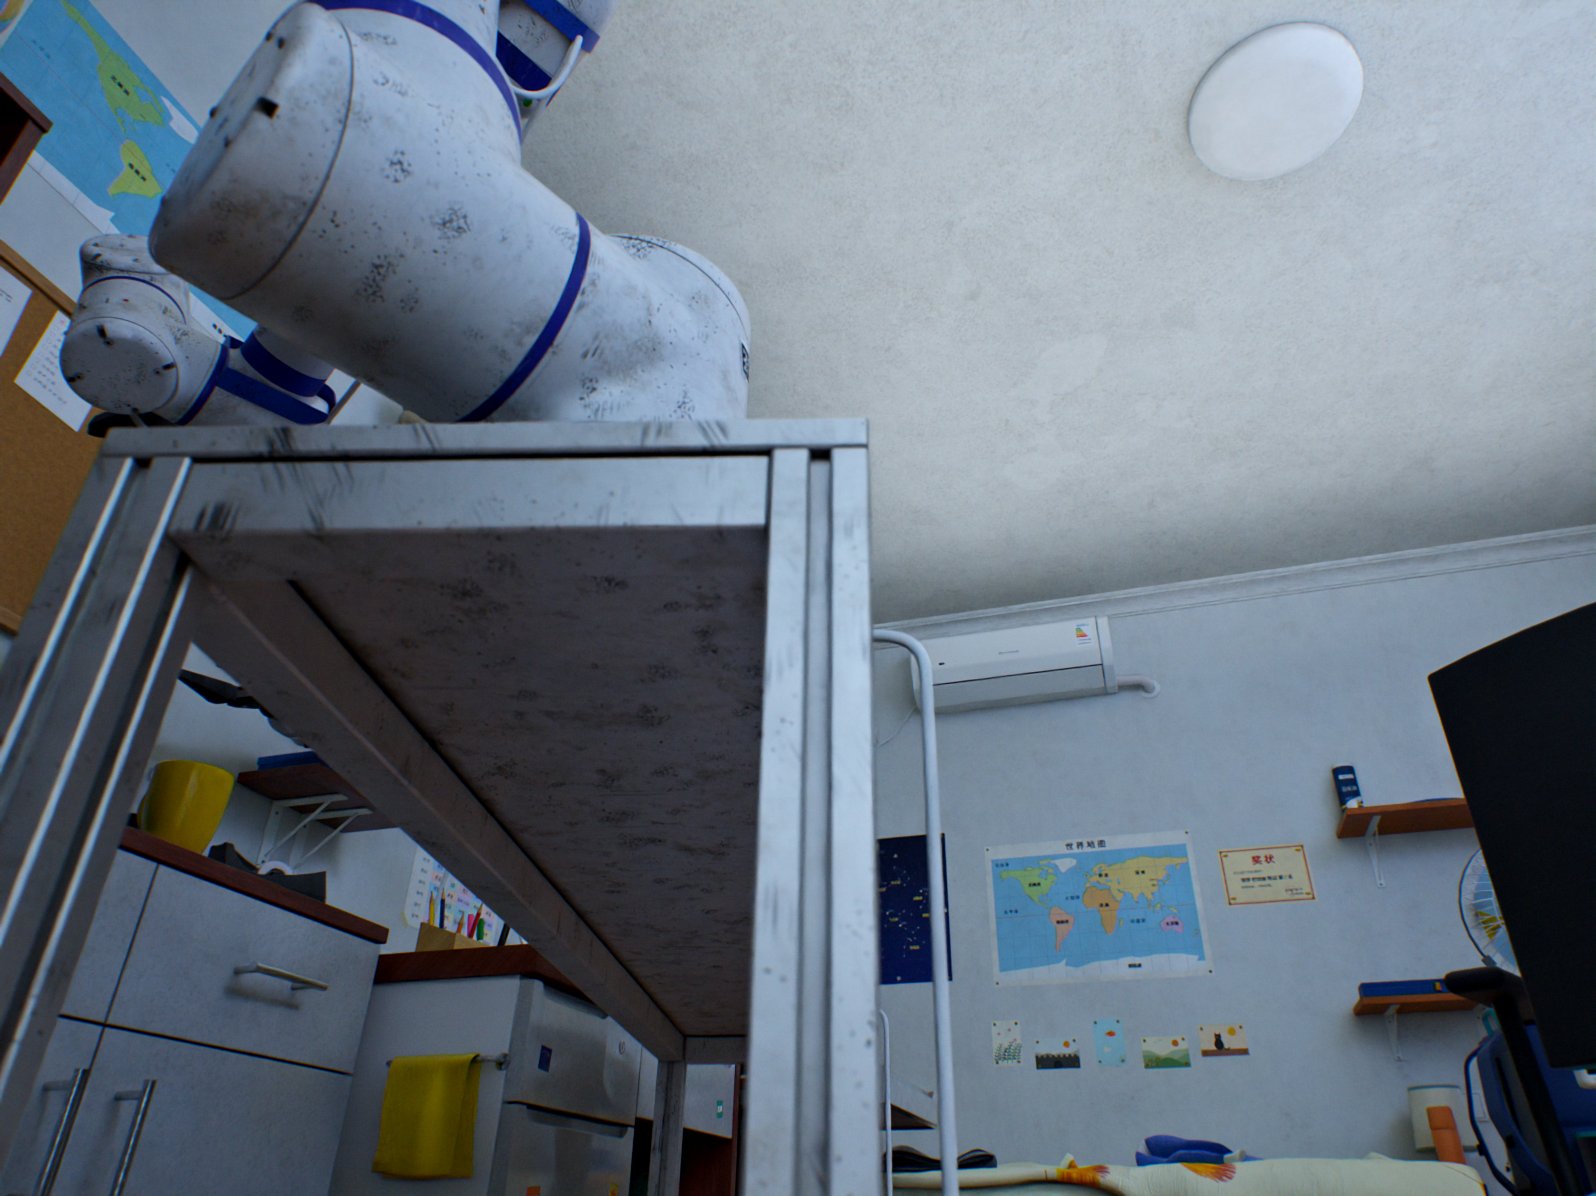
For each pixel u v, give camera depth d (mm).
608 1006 1260
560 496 425
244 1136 1242
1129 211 2798
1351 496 3861
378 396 2291
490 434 440
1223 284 3010
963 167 2685
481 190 570
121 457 440
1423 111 2550
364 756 613
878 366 3293
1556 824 927
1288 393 3395
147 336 1057
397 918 2117
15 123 1232
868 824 351
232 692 1602
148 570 412
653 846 870
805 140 2620
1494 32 2384
